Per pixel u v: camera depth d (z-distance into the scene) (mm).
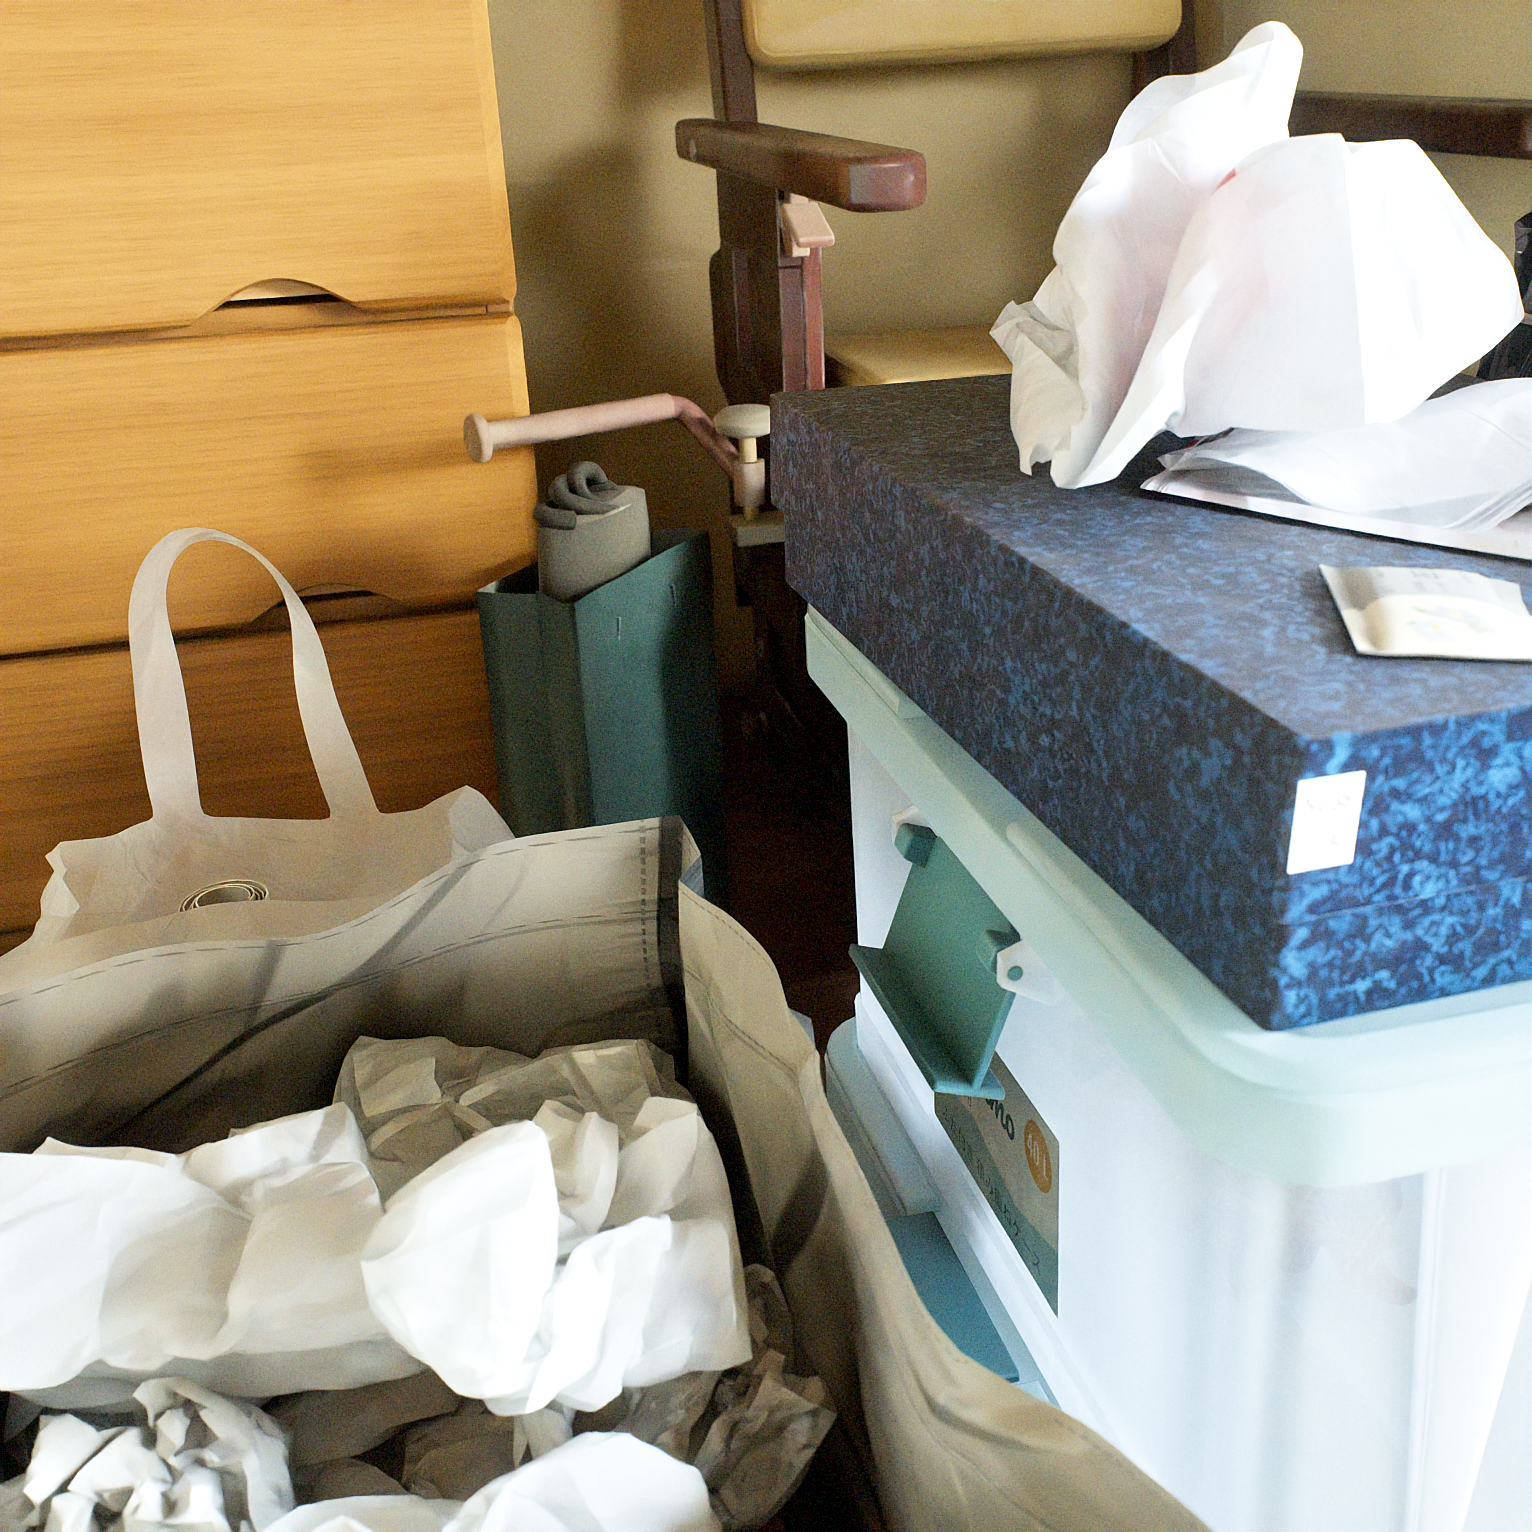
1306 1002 427
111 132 1153
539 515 1132
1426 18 1400
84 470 1232
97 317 1195
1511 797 414
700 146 1424
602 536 1156
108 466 1235
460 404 1281
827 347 1447
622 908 708
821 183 1093
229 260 1202
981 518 554
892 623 641
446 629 1347
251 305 1256
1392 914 424
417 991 706
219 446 1249
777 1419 514
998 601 534
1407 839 408
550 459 1846
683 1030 747
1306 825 396
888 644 649
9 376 1196
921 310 1887
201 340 1222
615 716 1176
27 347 1217
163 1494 477
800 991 1390
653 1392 503
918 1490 466
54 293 1182
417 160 1208
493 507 1318
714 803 1331
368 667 1343
